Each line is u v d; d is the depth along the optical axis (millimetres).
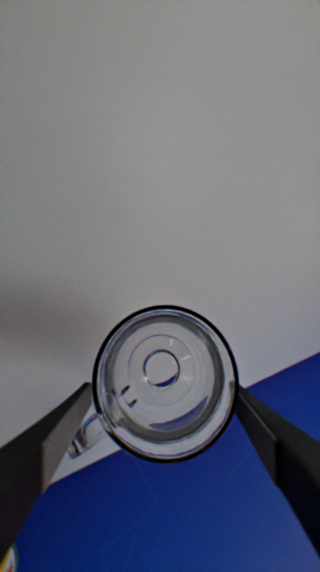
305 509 70
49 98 181
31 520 341
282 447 83
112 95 197
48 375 289
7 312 235
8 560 284
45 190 205
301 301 492
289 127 291
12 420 293
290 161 315
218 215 300
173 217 272
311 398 526
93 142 205
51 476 92
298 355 605
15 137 182
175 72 211
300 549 320
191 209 278
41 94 178
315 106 295
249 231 337
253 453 424
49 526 336
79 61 179
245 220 324
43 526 336
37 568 302
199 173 263
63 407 113
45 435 91
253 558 312
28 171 194
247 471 399
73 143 199
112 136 210
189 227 288
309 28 249
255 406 110
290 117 285
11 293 229
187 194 268
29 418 304
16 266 220
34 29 163
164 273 301
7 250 211
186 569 303
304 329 555
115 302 287
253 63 238
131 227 254
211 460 412
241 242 339
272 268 398
